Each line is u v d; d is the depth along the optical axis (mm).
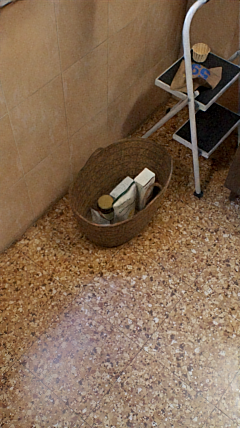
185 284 1796
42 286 1777
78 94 1645
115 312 1726
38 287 1775
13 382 1578
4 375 1591
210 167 2124
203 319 1719
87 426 1507
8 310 1721
